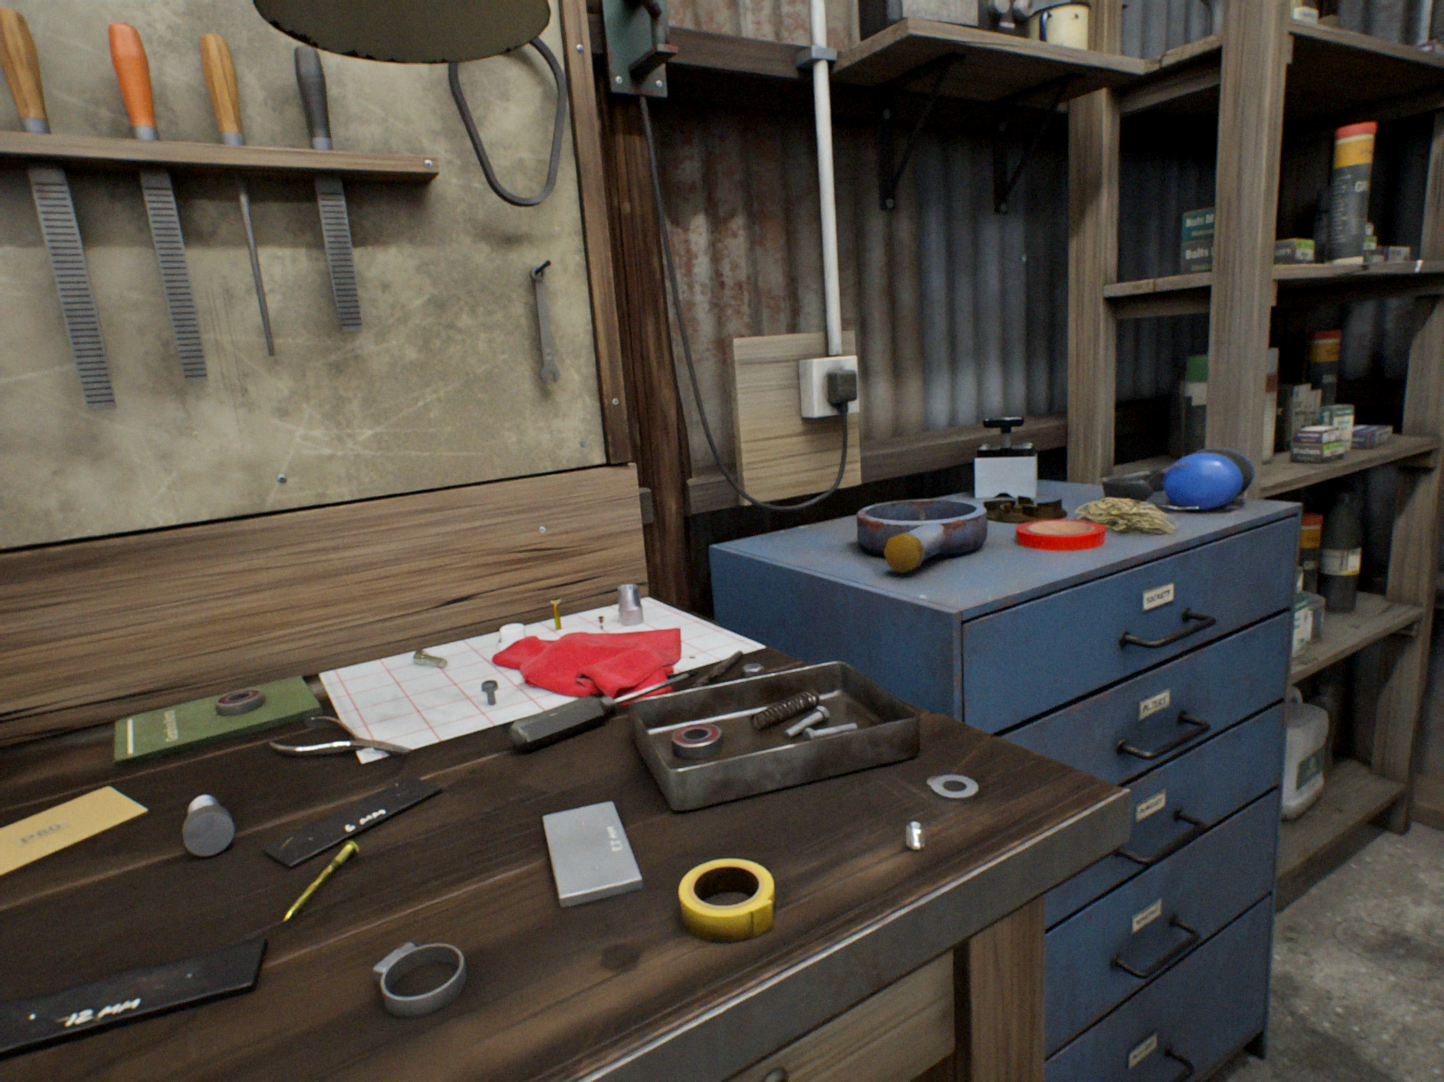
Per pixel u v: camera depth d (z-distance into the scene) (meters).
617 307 1.125
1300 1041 1.391
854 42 1.434
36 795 0.700
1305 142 1.825
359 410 0.932
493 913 0.497
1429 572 1.779
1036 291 1.755
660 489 1.178
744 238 1.357
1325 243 1.545
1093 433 1.554
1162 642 0.960
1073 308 1.544
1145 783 1.058
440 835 0.589
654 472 1.172
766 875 0.484
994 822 0.549
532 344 1.024
